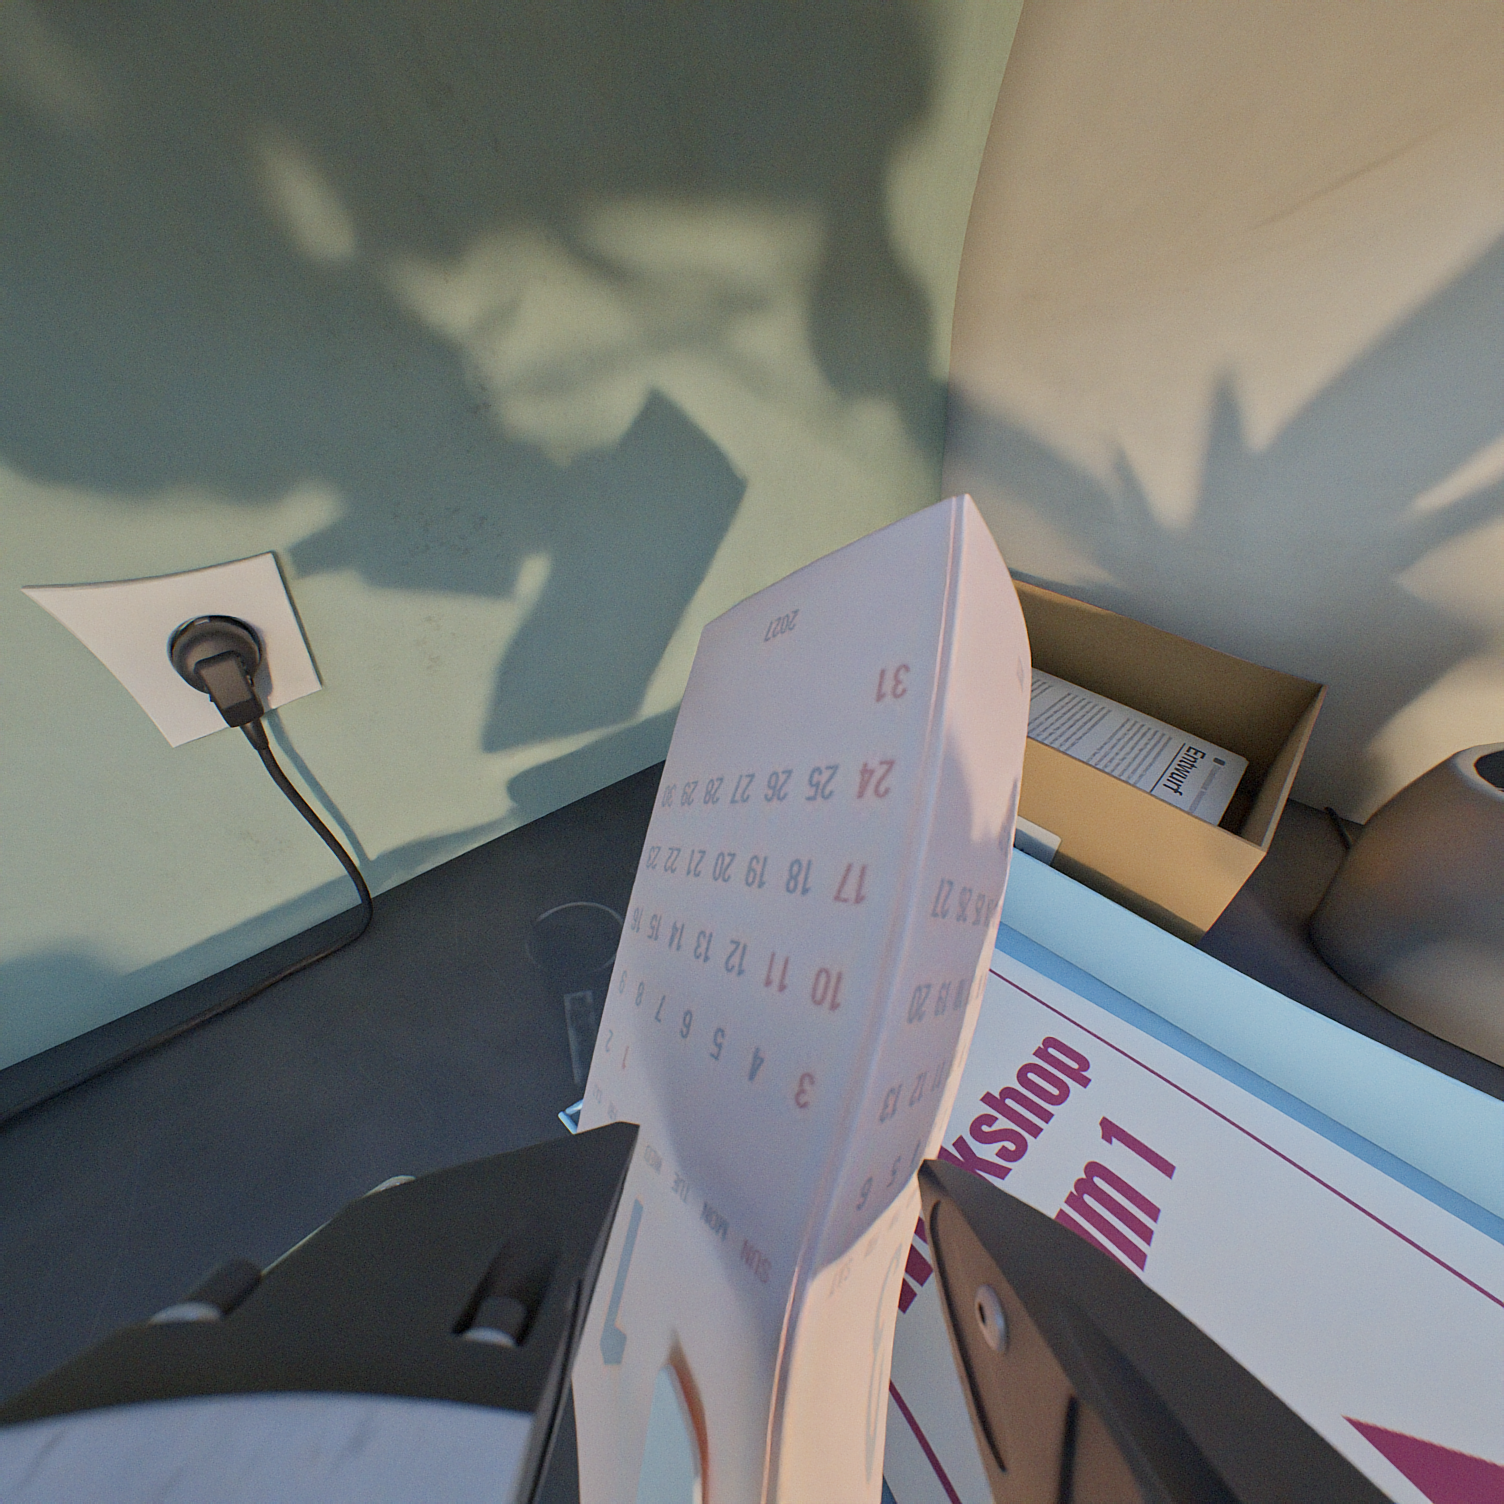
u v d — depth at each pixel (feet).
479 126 0.739
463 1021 0.987
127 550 0.700
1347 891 0.933
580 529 1.170
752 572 1.528
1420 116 0.994
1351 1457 0.569
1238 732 1.372
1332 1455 0.206
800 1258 0.245
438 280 0.770
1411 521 1.083
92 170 0.608
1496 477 1.025
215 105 0.632
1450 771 0.821
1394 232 1.015
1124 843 0.928
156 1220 0.720
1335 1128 0.759
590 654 1.338
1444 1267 0.667
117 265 0.624
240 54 0.636
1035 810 1.048
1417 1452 0.579
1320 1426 0.576
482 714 1.230
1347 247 1.038
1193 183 1.117
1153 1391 0.199
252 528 0.776
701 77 0.877
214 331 0.667
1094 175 1.196
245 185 0.650
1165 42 1.116
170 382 0.663
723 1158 0.316
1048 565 1.724
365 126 0.685
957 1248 0.270
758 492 1.410
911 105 1.132
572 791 1.491
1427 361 1.024
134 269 0.629
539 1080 0.899
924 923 0.289
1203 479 1.268
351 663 0.993
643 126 0.848
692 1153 0.341
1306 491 1.149
